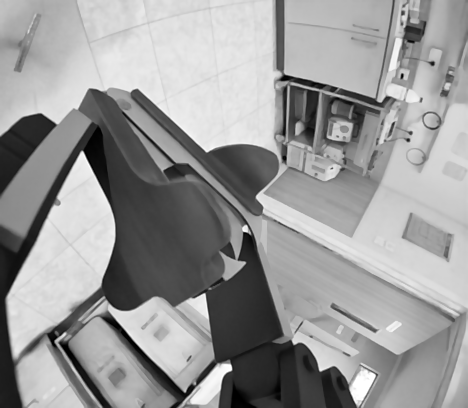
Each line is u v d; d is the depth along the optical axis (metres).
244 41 1.479
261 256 0.078
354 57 1.389
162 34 1.049
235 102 1.702
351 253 1.988
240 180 0.078
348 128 2.007
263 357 0.059
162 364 1.140
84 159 0.335
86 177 0.350
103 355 1.161
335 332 3.647
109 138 0.051
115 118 0.054
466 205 1.847
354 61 1.406
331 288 2.417
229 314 0.071
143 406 0.983
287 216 2.252
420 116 1.736
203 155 0.074
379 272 1.874
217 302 0.077
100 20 0.802
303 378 0.051
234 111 1.738
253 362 0.060
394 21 1.074
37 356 1.042
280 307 0.067
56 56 0.238
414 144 1.914
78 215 1.141
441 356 2.348
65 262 1.174
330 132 2.109
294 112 2.118
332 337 3.661
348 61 1.432
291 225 2.272
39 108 0.252
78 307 1.351
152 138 0.063
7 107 0.220
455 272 1.668
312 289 2.673
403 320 1.958
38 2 0.188
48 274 1.110
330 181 2.471
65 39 0.236
